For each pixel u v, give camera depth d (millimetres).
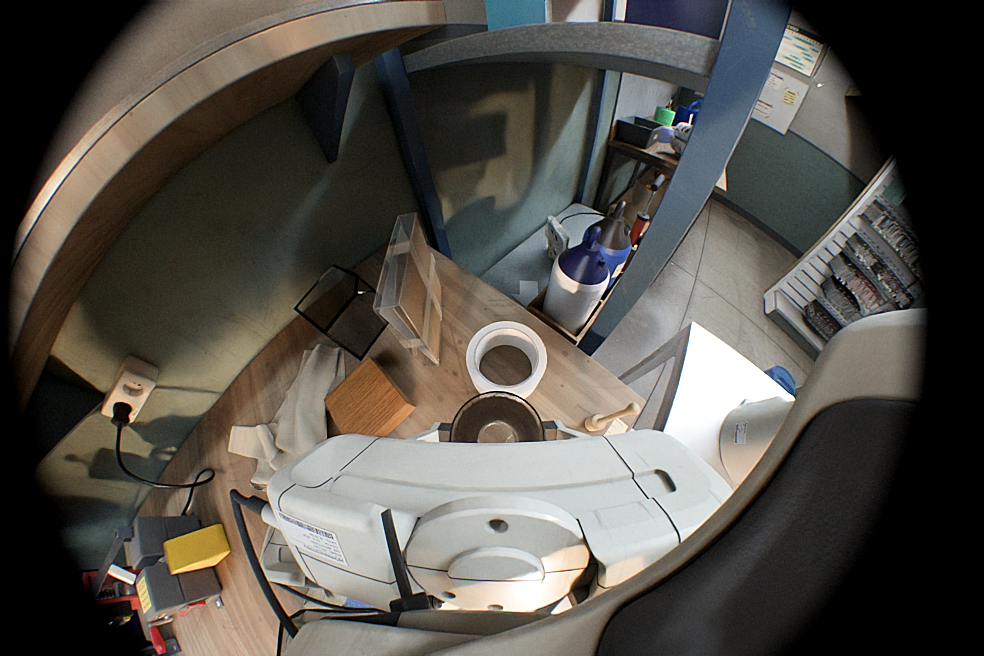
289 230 321
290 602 155
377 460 95
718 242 1522
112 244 97
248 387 352
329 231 381
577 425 259
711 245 1510
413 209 491
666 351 422
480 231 716
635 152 848
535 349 270
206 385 317
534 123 541
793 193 971
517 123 505
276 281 354
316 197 322
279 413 315
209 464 271
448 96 344
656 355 459
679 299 1284
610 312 286
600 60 152
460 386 308
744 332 1056
